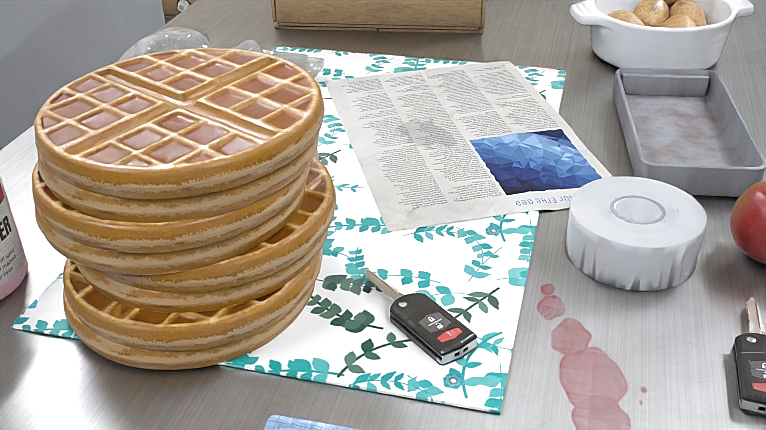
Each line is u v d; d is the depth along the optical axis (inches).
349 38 39.85
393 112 32.83
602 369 20.91
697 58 34.74
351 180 28.64
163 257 19.28
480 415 19.73
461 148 30.25
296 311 22.30
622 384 20.44
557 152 29.97
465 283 23.76
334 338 21.93
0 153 31.03
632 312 22.71
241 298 20.73
